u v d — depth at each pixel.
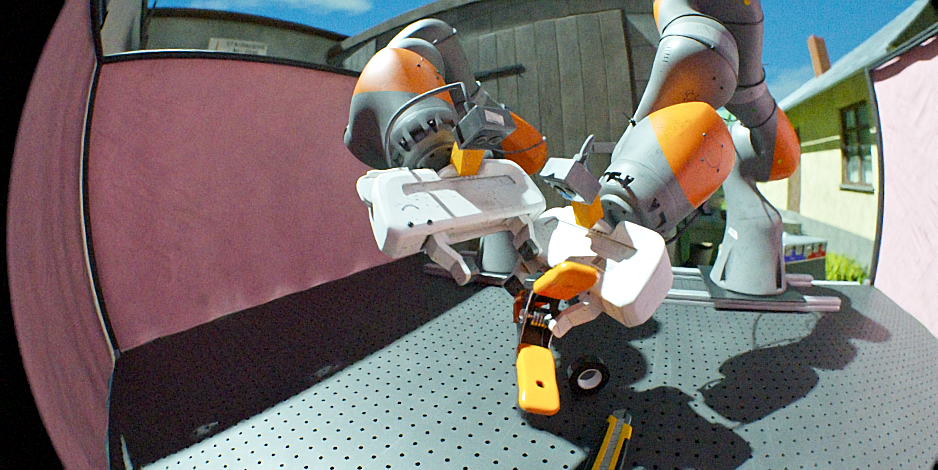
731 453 0.230
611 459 0.265
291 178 0.827
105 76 0.192
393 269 1.122
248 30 1.640
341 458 0.276
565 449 0.305
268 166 0.756
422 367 0.496
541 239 0.348
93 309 0.212
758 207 0.578
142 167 0.386
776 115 0.459
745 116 0.495
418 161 0.316
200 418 0.258
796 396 0.268
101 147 0.245
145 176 0.398
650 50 1.257
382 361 0.510
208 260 0.599
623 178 0.297
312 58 2.313
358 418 0.355
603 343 0.547
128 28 0.384
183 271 0.519
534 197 0.357
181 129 0.478
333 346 0.550
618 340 0.551
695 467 0.231
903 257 0.305
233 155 0.644
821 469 0.130
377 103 0.321
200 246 0.574
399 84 0.318
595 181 0.272
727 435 0.260
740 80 0.435
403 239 0.241
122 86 0.262
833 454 0.135
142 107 0.347
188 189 0.528
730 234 0.655
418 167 0.320
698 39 0.303
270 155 0.757
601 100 1.421
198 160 0.548
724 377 0.375
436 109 0.316
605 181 0.316
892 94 0.260
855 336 0.316
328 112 0.919
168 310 0.467
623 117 1.386
